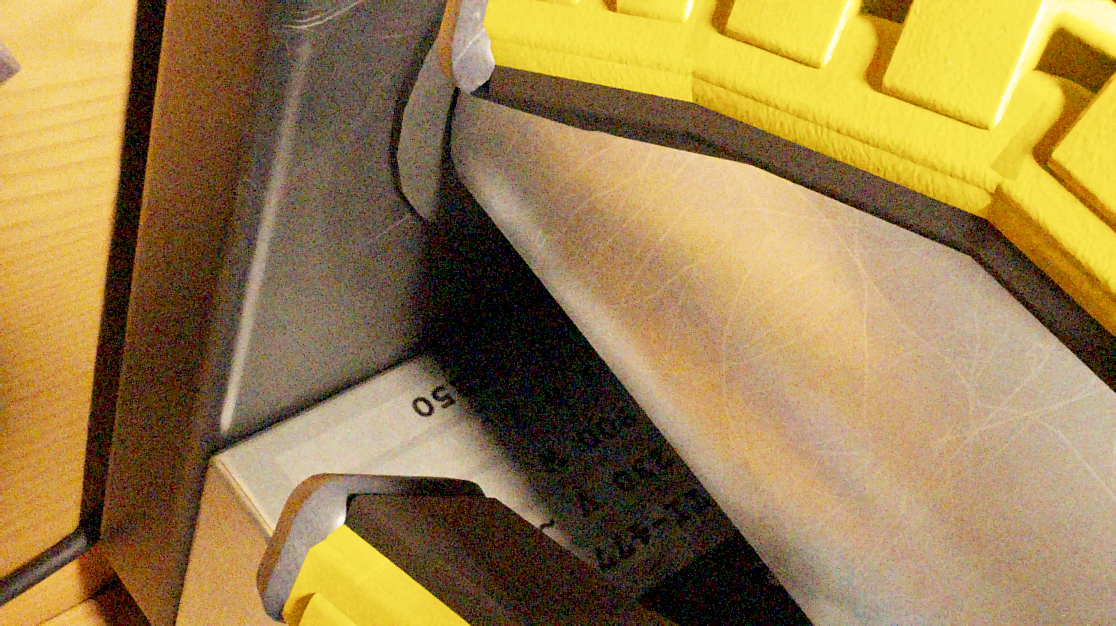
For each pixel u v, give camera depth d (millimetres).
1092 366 111
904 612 311
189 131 362
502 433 451
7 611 532
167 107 365
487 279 456
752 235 322
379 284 417
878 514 310
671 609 433
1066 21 116
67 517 512
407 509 147
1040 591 293
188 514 450
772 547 339
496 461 445
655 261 334
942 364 304
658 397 350
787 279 318
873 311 310
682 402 342
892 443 307
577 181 345
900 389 307
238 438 429
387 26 337
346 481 148
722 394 331
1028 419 297
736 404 329
